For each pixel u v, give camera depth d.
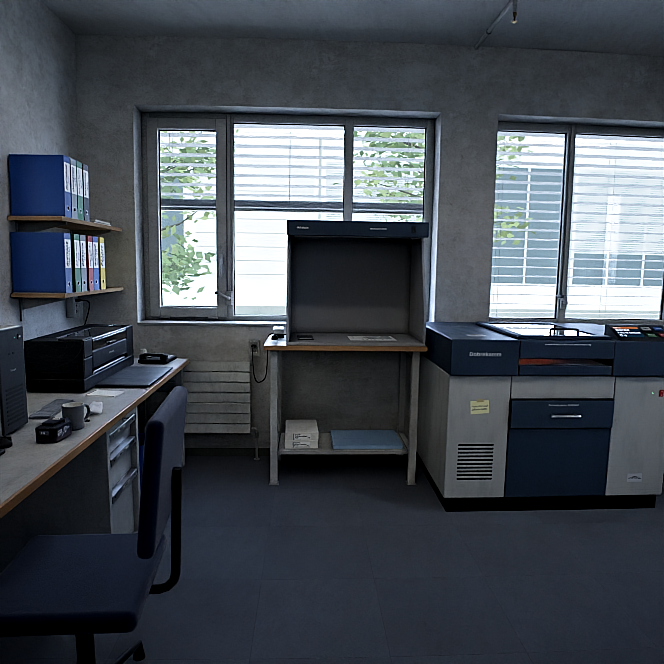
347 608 2.193
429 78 3.689
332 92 3.674
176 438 1.562
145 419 3.815
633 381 3.024
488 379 2.985
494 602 2.241
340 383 3.927
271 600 2.239
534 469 3.063
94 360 2.791
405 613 2.165
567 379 3.005
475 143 3.757
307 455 3.979
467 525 2.926
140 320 3.874
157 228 3.880
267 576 2.415
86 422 2.183
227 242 3.920
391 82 3.682
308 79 3.656
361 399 3.949
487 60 3.690
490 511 3.099
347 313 3.776
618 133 3.958
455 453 3.030
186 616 2.121
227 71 3.627
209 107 3.690
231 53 3.614
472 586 2.356
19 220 2.789
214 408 3.804
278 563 2.524
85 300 3.537
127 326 3.312
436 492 3.310
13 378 2.016
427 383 3.507
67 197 2.838
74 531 2.299
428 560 2.568
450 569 2.491
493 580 2.403
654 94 3.766
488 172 3.786
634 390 3.031
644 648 1.954
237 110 3.758
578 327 3.635
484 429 3.020
